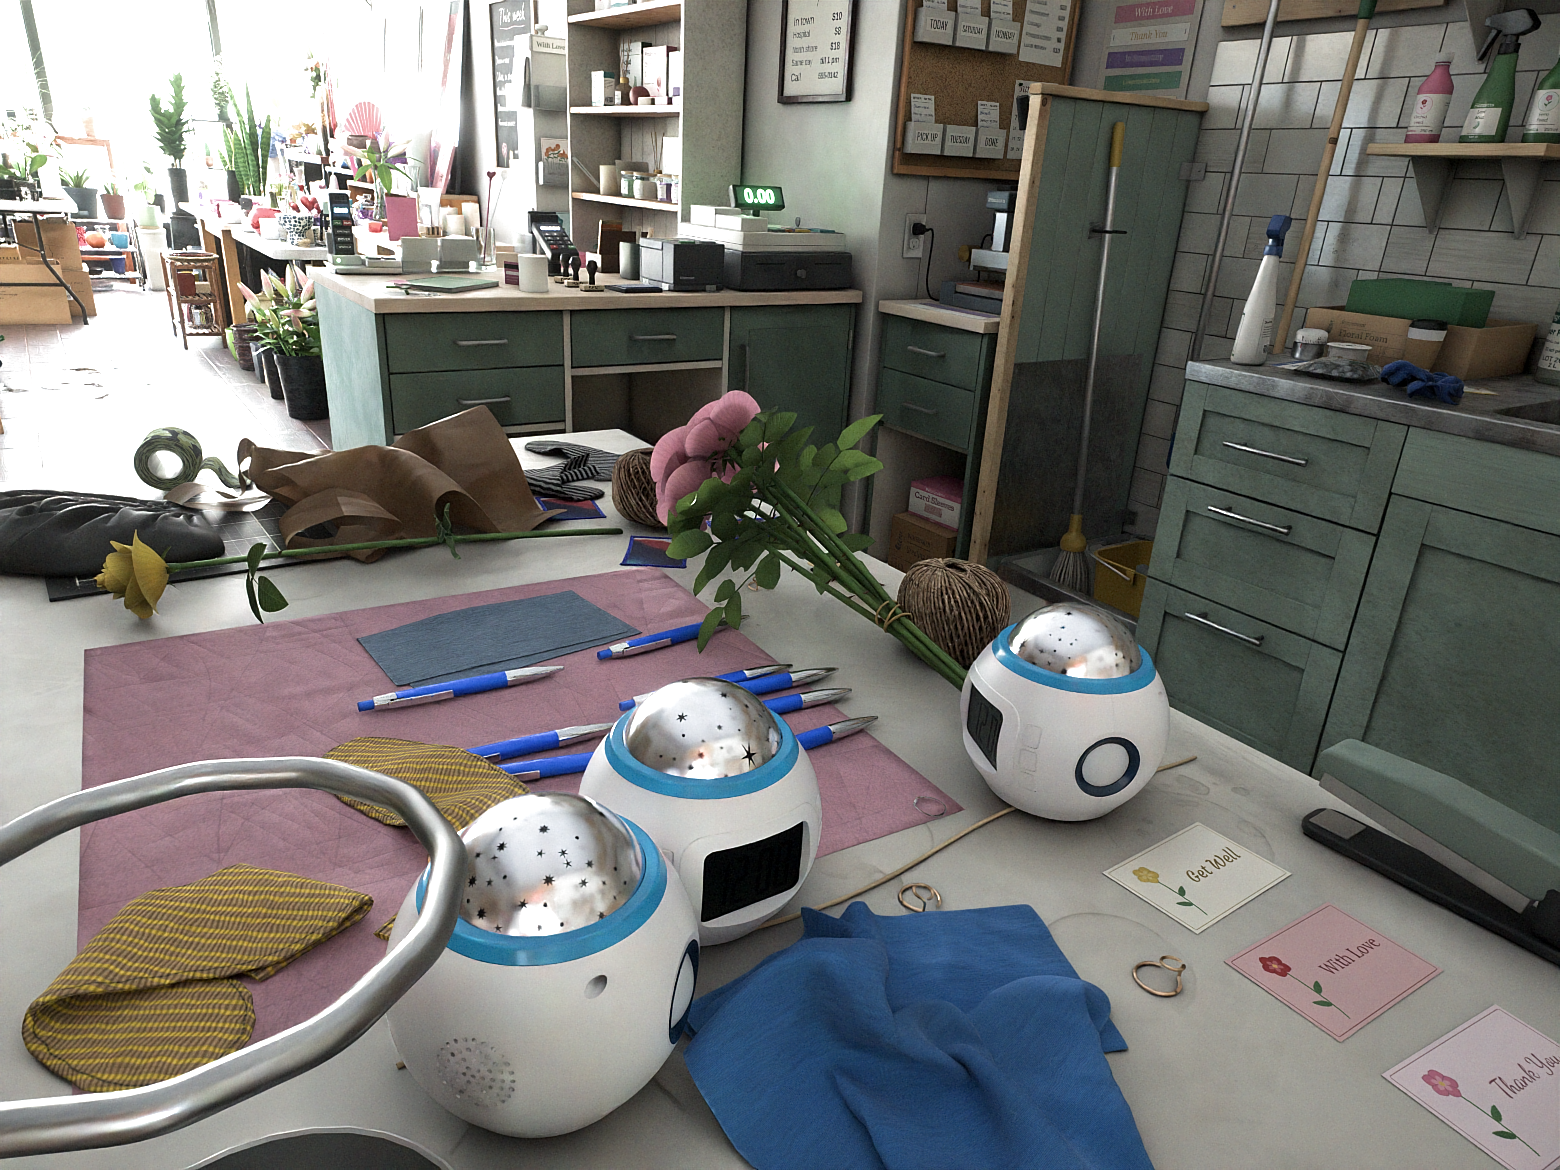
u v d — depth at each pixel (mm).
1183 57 2754
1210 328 2807
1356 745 601
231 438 4572
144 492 1070
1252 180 2650
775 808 470
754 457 807
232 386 5512
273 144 7250
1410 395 1866
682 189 3257
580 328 2535
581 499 1130
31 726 652
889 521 3208
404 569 924
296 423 4878
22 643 755
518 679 728
